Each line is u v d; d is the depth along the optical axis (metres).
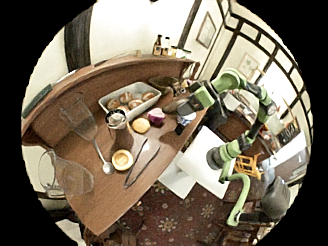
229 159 0.414
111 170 0.249
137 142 0.342
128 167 0.253
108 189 0.208
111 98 0.395
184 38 0.482
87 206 0.133
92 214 0.122
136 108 0.353
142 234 0.499
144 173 0.280
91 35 0.103
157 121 0.380
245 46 0.691
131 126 0.377
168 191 0.967
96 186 0.197
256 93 0.144
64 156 0.192
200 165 0.522
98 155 0.264
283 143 0.920
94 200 0.162
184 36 0.459
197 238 0.505
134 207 0.738
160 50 0.344
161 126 0.417
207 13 0.241
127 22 0.155
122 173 0.258
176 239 0.501
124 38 0.231
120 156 0.259
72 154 0.217
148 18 0.187
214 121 1.355
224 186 0.453
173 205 0.856
